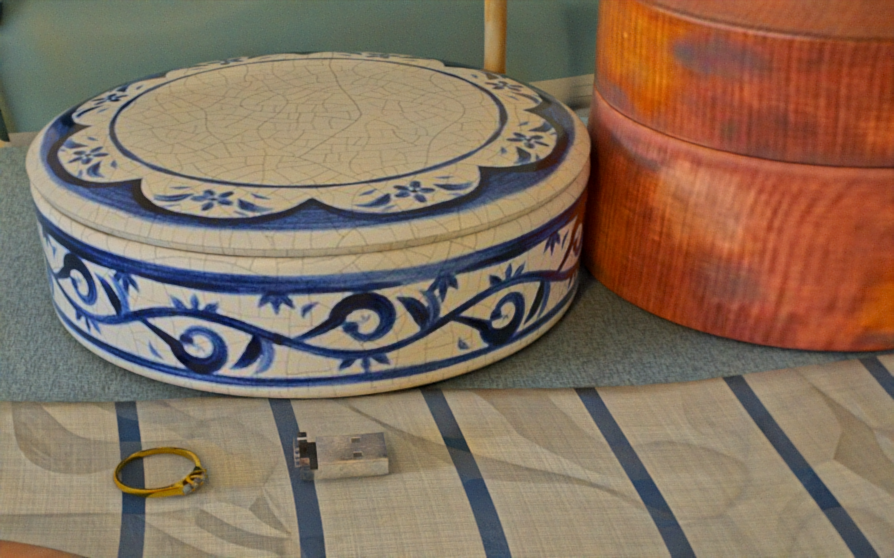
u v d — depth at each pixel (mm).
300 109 413
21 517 330
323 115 408
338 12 547
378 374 366
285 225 350
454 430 357
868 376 374
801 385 371
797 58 355
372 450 342
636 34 384
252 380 366
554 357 389
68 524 327
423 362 368
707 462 342
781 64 357
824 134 361
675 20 370
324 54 461
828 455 344
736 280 385
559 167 382
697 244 388
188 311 360
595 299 417
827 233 372
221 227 351
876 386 370
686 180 384
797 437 350
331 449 343
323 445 344
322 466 338
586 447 349
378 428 358
